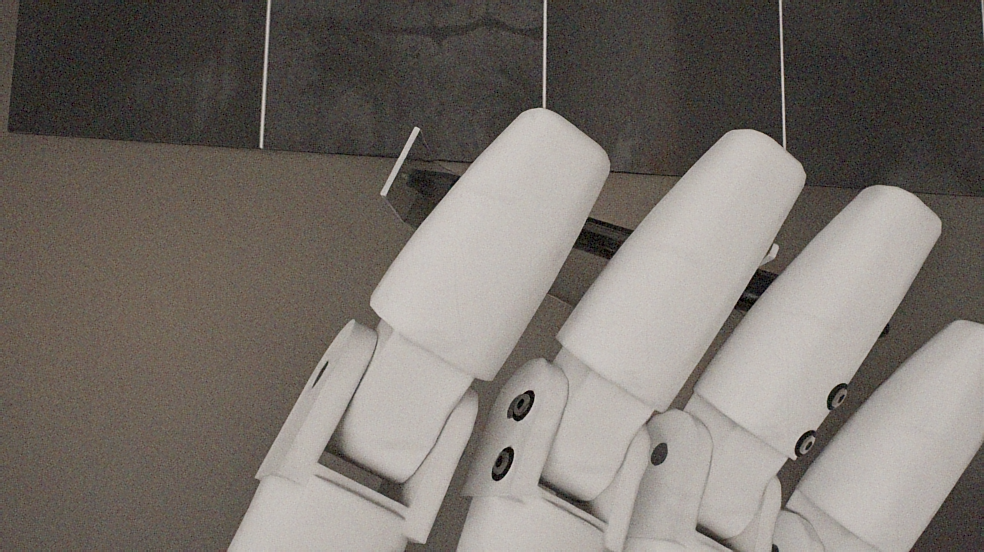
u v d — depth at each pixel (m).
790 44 0.245
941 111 0.255
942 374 0.075
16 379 0.189
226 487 0.197
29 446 0.188
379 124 0.213
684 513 0.068
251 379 0.201
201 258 0.202
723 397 0.073
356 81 0.213
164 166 0.202
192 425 0.197
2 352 0.189
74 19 0.199
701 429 0.074
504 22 0.225
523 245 0.055
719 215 0.063
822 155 0.244
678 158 0.232
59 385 0.191
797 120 0.243
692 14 0.239
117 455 0.193
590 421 0.066
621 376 0.064
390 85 0.215
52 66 0.197
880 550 0.075
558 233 0.056
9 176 0.194
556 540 0.060
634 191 0.231
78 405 0.192
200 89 0.204
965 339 0.075
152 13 0.203
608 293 0.065
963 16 0.262
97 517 0.190
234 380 0.201
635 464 0.067
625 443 0.067
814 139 0.244
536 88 0.225
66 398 0.191
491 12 0.224
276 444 0.059
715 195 0.063
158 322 0.198
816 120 0.244
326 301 0.208
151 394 0.196
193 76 0.204
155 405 0.196
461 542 0.063
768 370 0.071
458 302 0.055
